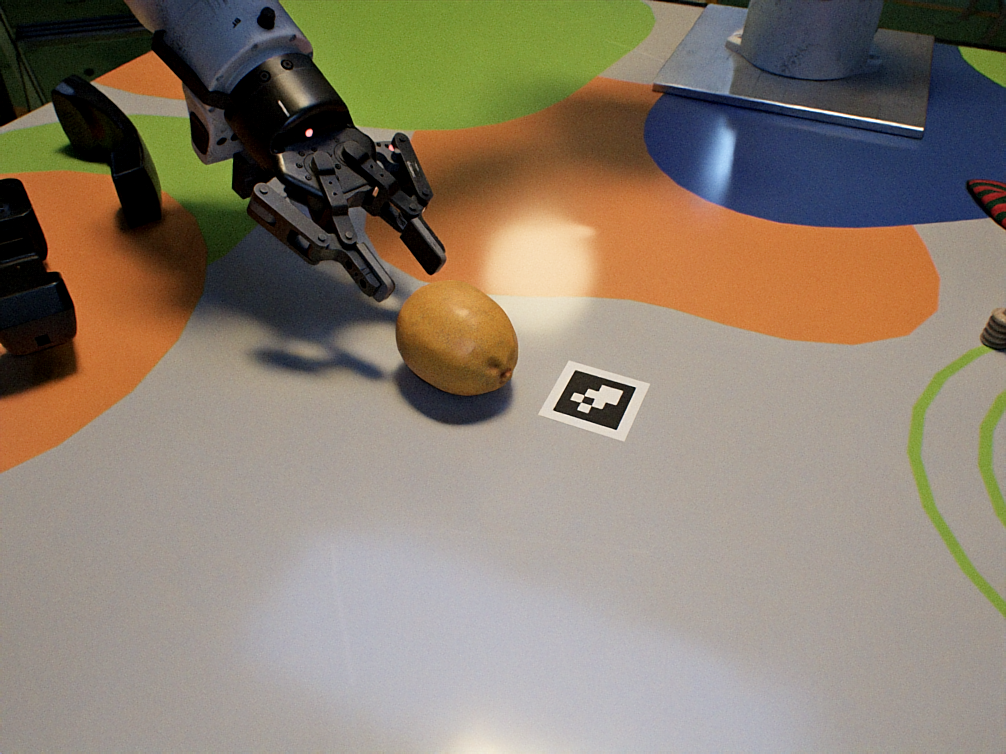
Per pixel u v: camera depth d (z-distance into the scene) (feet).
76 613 1.466
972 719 1.347
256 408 1.855
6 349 1.992
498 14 3.764
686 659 1.418
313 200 1.832
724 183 2.642
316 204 1.841
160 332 2.048
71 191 2.546
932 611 1.495
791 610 1.492
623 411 1.864
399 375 1.944
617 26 3.673
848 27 3.080
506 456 1.759
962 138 2.904
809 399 1.904
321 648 1.423
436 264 1.909
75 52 10.401
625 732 1.323
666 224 2.455
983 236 2.432
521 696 1.365
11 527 1.603
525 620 1.469
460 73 3.261
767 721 1.339
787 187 2.629
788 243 2.388
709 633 1.455
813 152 2.809
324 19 3.684
